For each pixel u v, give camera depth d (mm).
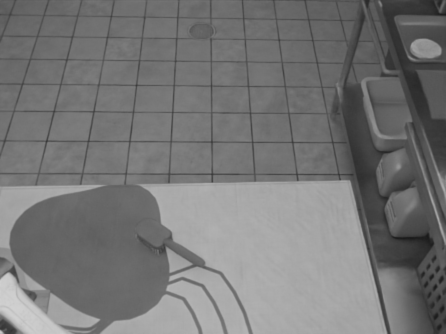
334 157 2632
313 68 3040
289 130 2733
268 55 3095
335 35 3236
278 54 3104
